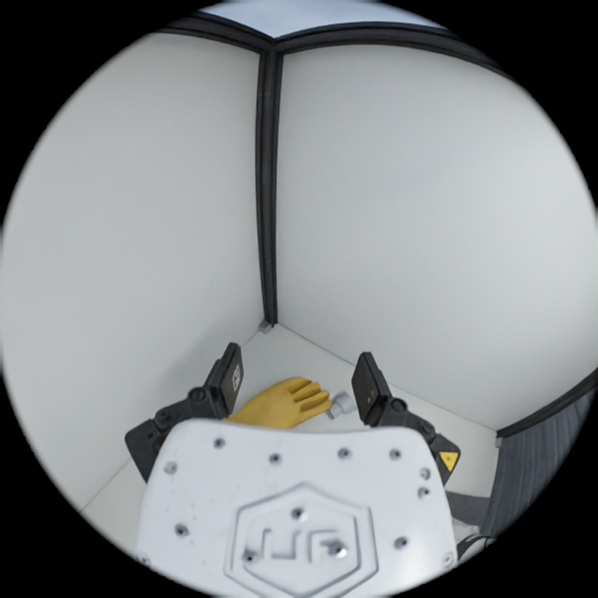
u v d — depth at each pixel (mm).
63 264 93
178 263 249
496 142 90
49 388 79
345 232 302
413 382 406
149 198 164
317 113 195
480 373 271
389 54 82
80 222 97
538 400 171
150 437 54
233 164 243
